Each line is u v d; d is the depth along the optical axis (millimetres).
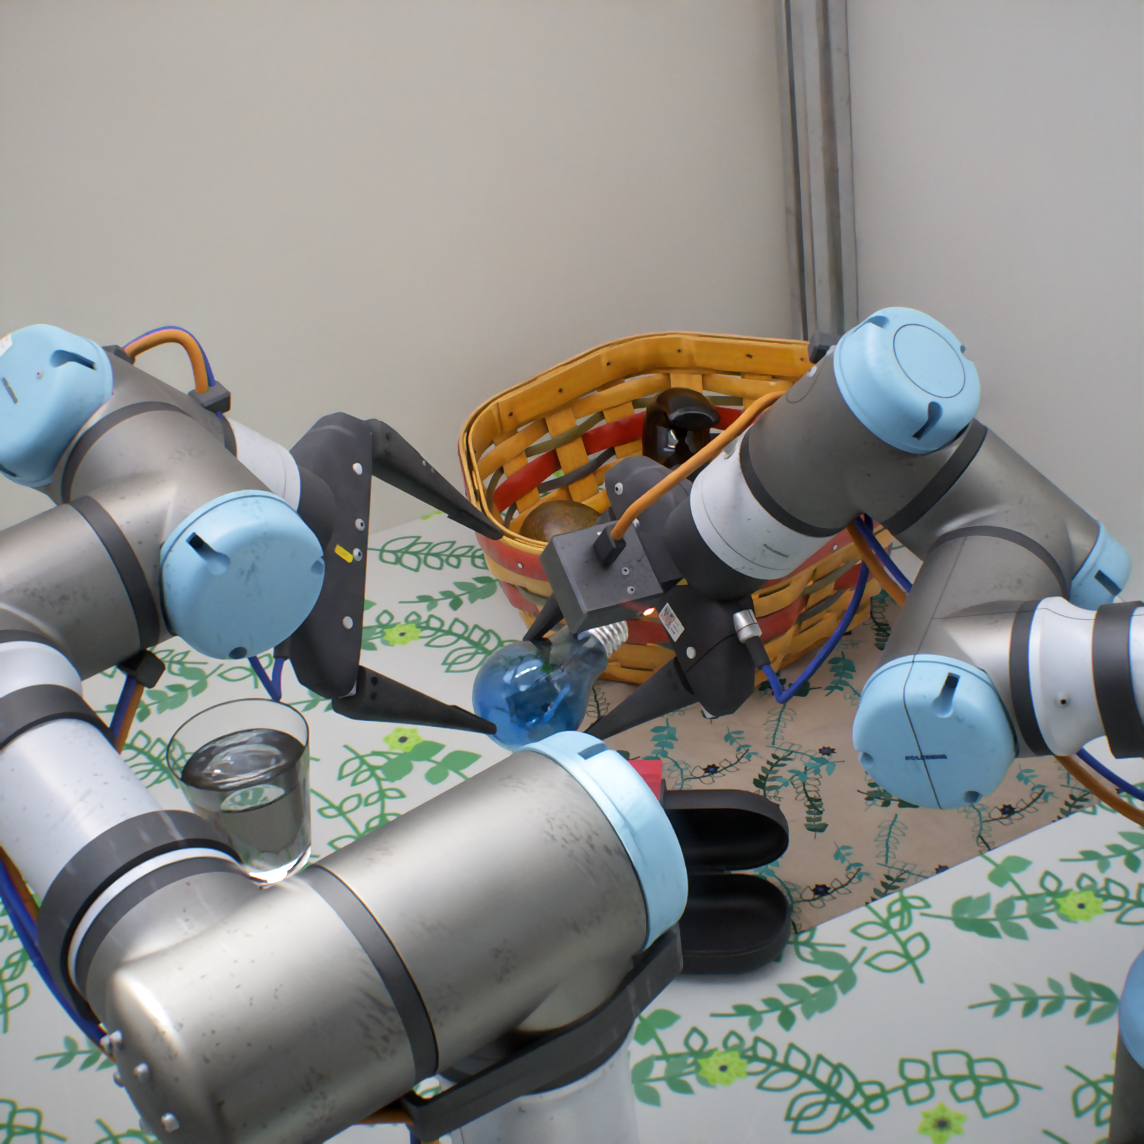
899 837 1276
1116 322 1346
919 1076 1119
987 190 1434
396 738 1406
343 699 947
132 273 1422
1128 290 1321
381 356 1543
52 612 725
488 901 610
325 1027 582
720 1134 1100
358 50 1414
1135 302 1319
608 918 629
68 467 792
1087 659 779
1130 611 781
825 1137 1091
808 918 1226
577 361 1530
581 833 627
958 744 787
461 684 1448
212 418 858
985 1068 1118
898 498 878
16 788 660
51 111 1340
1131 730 777
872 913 1225
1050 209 1371
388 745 1401
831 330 1668
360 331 1524
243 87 1391
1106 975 1165
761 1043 1150
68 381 787
